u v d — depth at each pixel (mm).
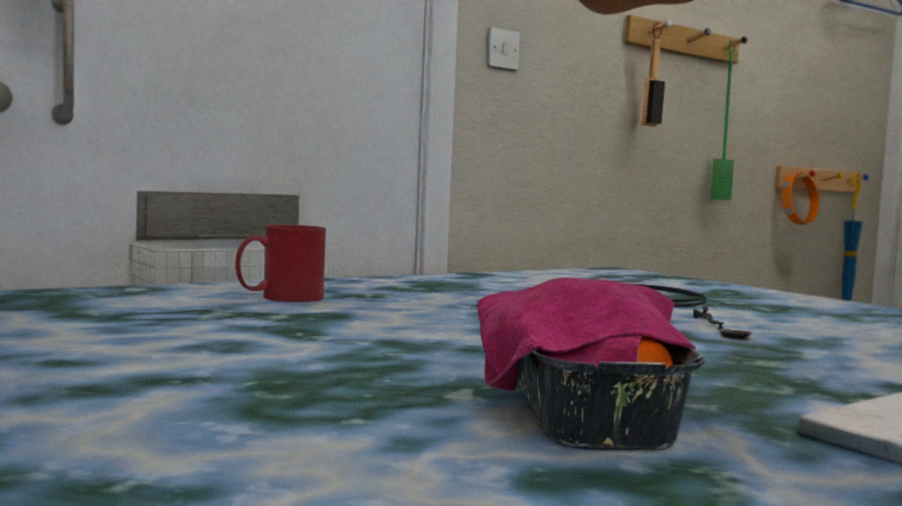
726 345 929
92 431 537
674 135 2287
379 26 1717
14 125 1342
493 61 1883
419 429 571
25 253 1369
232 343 828
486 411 622
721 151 2416
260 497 440
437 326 971
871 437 553
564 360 575
